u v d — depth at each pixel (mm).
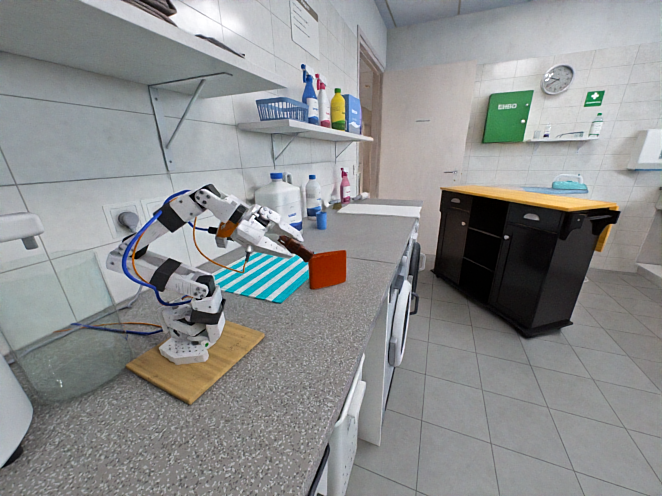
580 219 1427
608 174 2546
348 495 984
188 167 781
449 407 1318
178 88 686
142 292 689
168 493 274
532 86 2538
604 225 1556
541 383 1444
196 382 396
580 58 2356
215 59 490
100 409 368
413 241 1777
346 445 869
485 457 1098
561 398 1354
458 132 2765
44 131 492
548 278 1615
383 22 2656
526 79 2537
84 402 379
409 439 1174
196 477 287
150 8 456
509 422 1239
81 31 374
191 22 739
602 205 1497
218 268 830
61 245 533
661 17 2116
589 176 2603
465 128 2730
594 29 2272
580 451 1113
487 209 2173
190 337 451
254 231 390
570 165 2629
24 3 305
